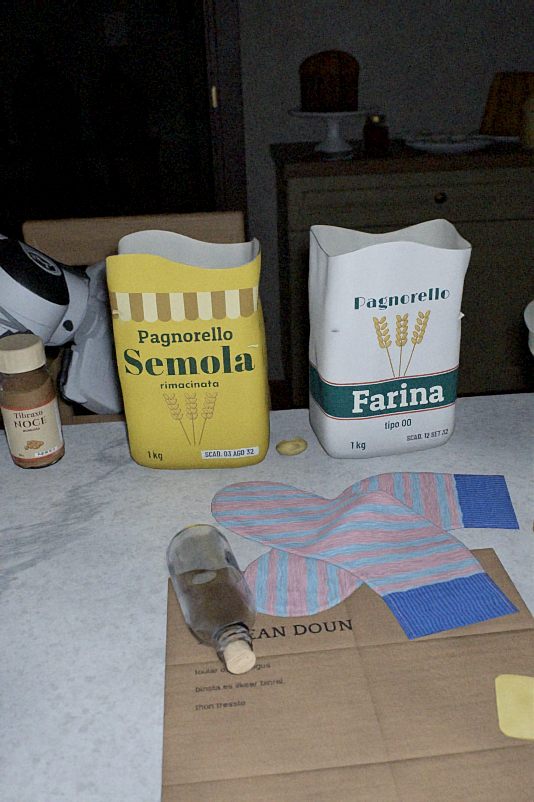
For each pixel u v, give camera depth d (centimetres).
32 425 58.5
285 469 59.1
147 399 56.4
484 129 232.6
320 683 39.0
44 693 39.5
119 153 503.6
